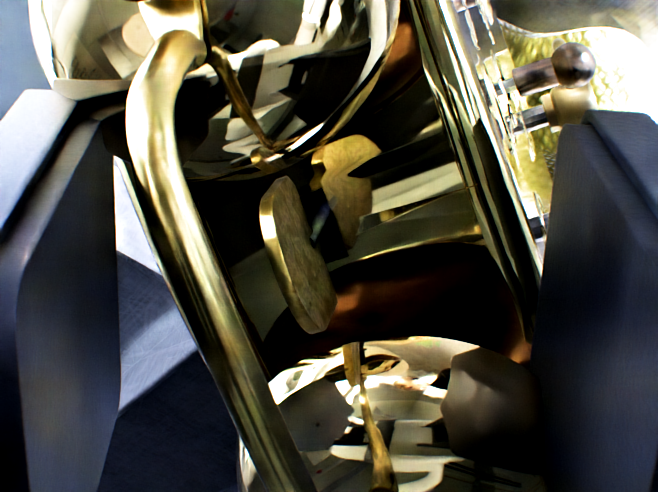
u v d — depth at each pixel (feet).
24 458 0.230
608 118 0.316
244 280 0.368
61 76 0.310
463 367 0.332
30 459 0.234
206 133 0.300
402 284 0.363
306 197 0.391
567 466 0.308
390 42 0.312
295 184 0.355
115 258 0.345
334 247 0.448
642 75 0.804
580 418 0.297
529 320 0.370
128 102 0.252
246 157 0.306
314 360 0.341
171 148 0.246
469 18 0.380
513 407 0.332
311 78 0.295
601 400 0.277
